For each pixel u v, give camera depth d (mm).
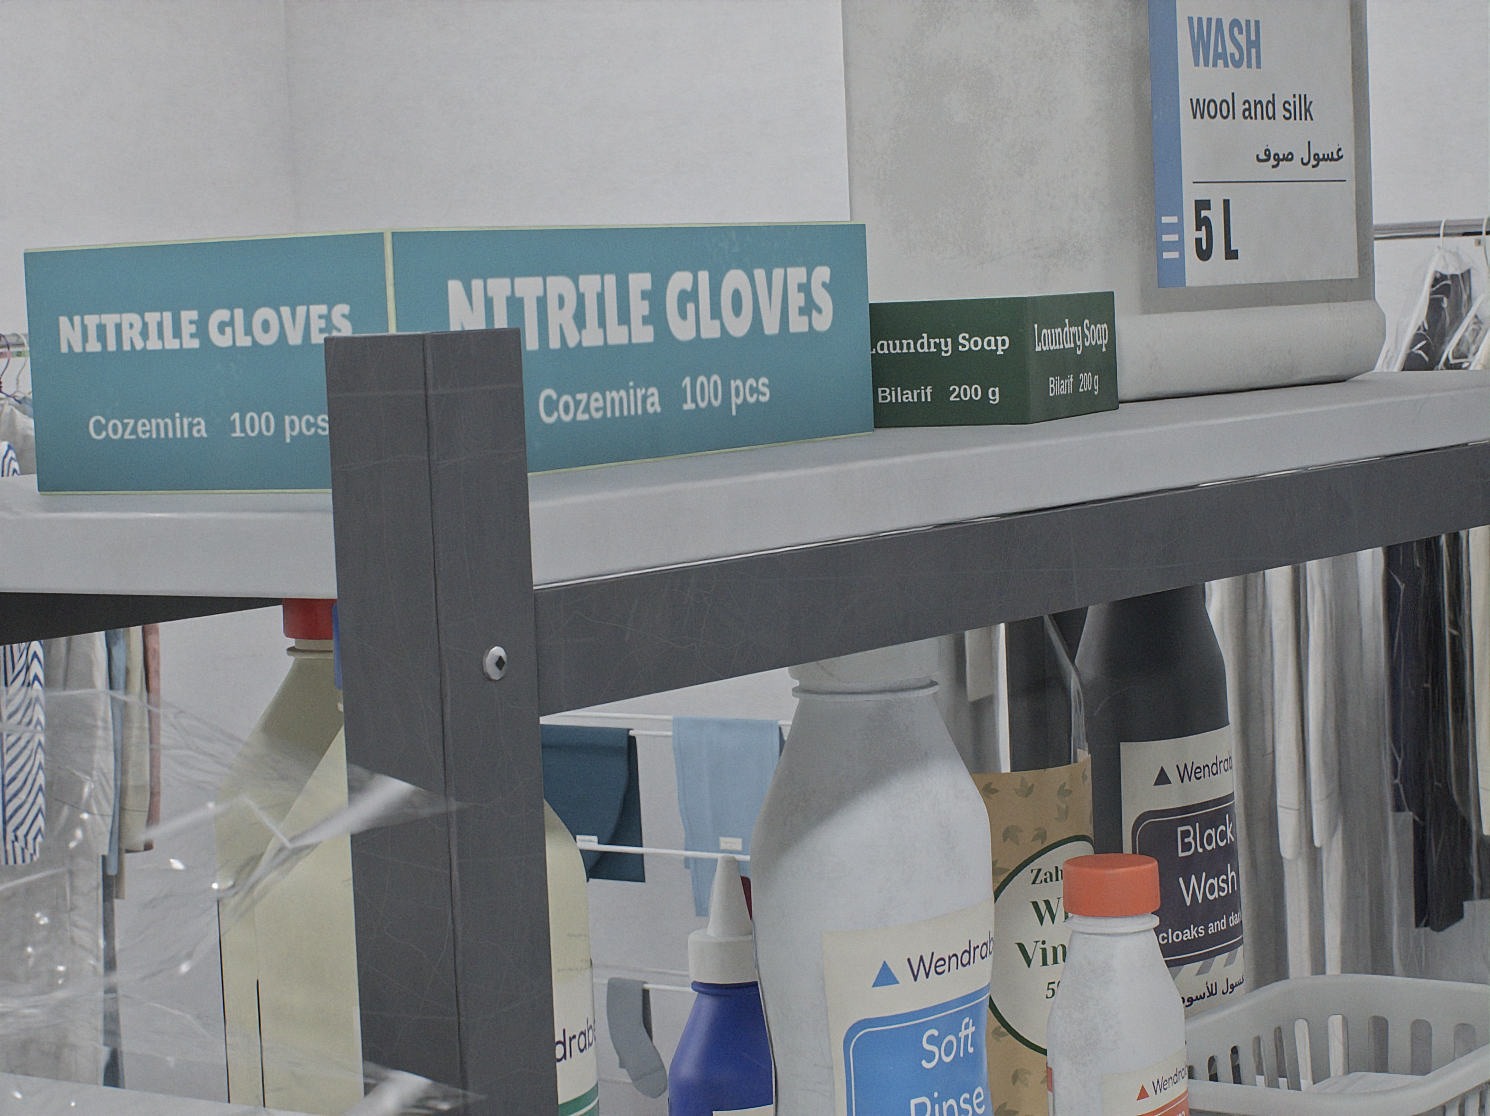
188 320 890
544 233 912
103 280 903
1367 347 1328
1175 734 1390
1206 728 1404
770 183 6174
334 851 862
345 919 856
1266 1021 1374
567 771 6176
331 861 861
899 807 1037
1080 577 1006
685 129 6270
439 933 780
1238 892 1427
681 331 969
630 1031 5965
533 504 801
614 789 6119
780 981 1041
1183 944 1393
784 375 1017
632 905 6497
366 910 792
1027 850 1306
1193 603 1402
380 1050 793
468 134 6559
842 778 1035
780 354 1015
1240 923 1429
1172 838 1389
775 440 1013
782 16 6128
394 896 787
